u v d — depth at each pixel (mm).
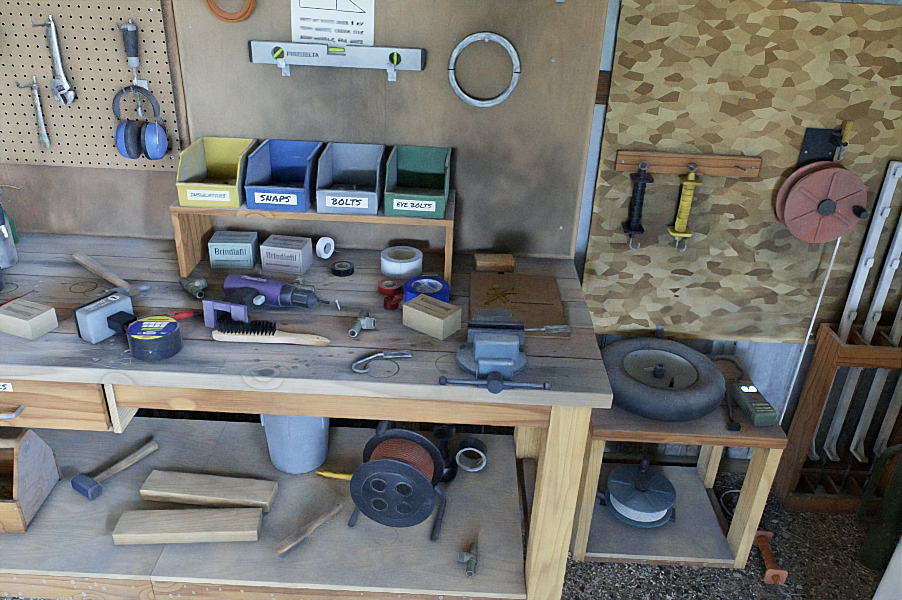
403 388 1493
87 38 1819
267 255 1916
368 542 1962
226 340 1603
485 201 2016
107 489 2102
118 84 1870
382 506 1933
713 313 2316
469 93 1880
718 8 1892
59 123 1922
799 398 2413
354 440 2349
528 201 2013
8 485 2083
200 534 1923
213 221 2067
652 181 2022
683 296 2290
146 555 1891
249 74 1872
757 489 2086
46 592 1871
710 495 2502
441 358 1584
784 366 2471
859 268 2179
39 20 1801
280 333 1609
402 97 1889
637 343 2255
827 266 2229
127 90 1816
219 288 1840
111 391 1564
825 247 2199
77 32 1812
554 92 1873
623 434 2001
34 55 1841
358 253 2073
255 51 1813
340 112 1911
